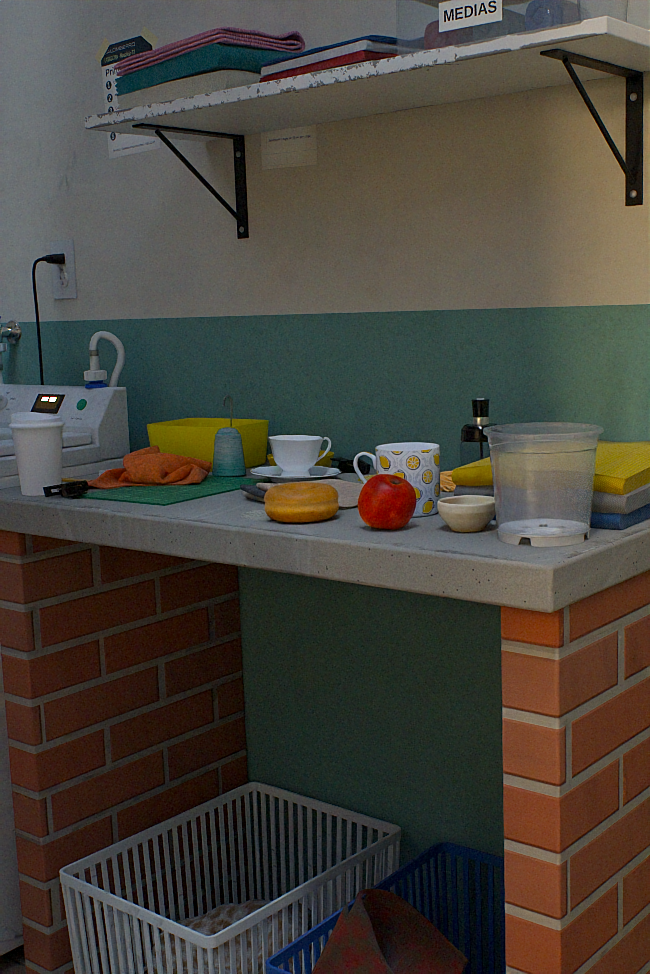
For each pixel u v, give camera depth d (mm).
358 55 1618
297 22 1939
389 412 1930
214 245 2123
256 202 2047
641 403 1655
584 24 1356
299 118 1877
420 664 1961
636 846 1431
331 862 2101
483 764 1909
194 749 2139
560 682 1256
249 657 2211
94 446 2124
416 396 1892
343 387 1983
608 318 1668
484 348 1801
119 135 2237
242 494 1733
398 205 1864
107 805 1991
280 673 2166
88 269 2345
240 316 2107
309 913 1997
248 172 2049
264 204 2037
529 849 1304
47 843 1901
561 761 1270
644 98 1592
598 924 1366
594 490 1385
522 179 1723
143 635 2027
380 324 1917
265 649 2182
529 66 1519
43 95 2358
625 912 1420
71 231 2362
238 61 1777
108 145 2259
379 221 1891
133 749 2027
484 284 1786
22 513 1752
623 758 1387
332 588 2059
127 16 2181
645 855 1453
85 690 1939
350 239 1932
